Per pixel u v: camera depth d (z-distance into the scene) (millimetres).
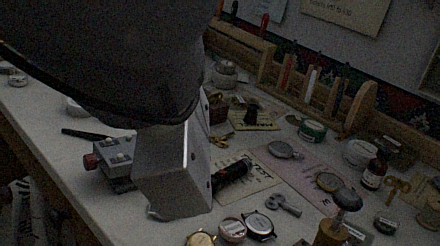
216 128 739
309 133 755
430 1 702
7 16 122
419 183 707
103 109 219
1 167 1170
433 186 708
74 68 201
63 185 532
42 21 128
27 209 723
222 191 574
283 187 614
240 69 1056
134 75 216
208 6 181
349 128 794
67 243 819
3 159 1162
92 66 200
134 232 473
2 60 802
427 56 762
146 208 513
